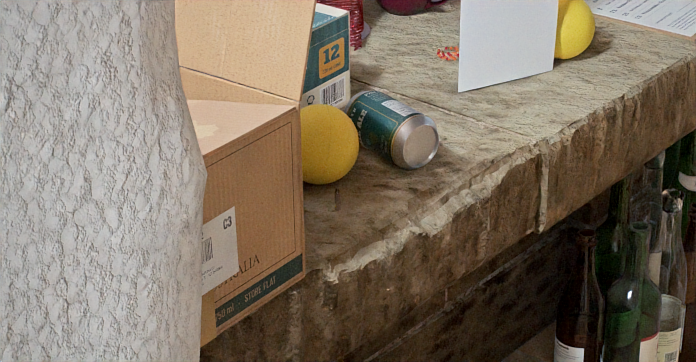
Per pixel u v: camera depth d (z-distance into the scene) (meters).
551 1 1.958
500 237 1.816
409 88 1.952
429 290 1.705
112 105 0.373
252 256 1.434
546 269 2.220
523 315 2.203
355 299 1.599
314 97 1.835
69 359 0.387
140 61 0.378
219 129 1.397
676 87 2.065
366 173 1.730
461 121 1.867
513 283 2.151
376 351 1.911
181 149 0.402
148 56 0.382
